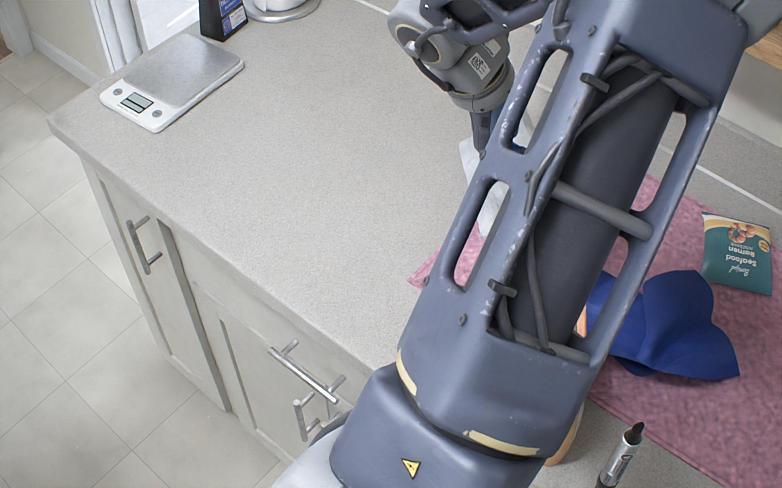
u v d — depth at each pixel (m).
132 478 1.800
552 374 0.341
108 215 1.449
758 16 0.318
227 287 1.217
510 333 0.334
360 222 1.116
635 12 0.305
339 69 1.350
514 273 0.344
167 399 1.947
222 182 1.170
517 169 0.336
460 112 1.272
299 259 1.072
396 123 1.254
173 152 1.216
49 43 2.861
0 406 1.918
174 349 1.776
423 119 1.261
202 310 1.390
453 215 1.124
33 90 2.801
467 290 0.364
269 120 1.262
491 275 0.328
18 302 2.145
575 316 0.354
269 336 1.223
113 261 2.246
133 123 1.265
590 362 0.354
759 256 1.027
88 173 1.377
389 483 0.355
